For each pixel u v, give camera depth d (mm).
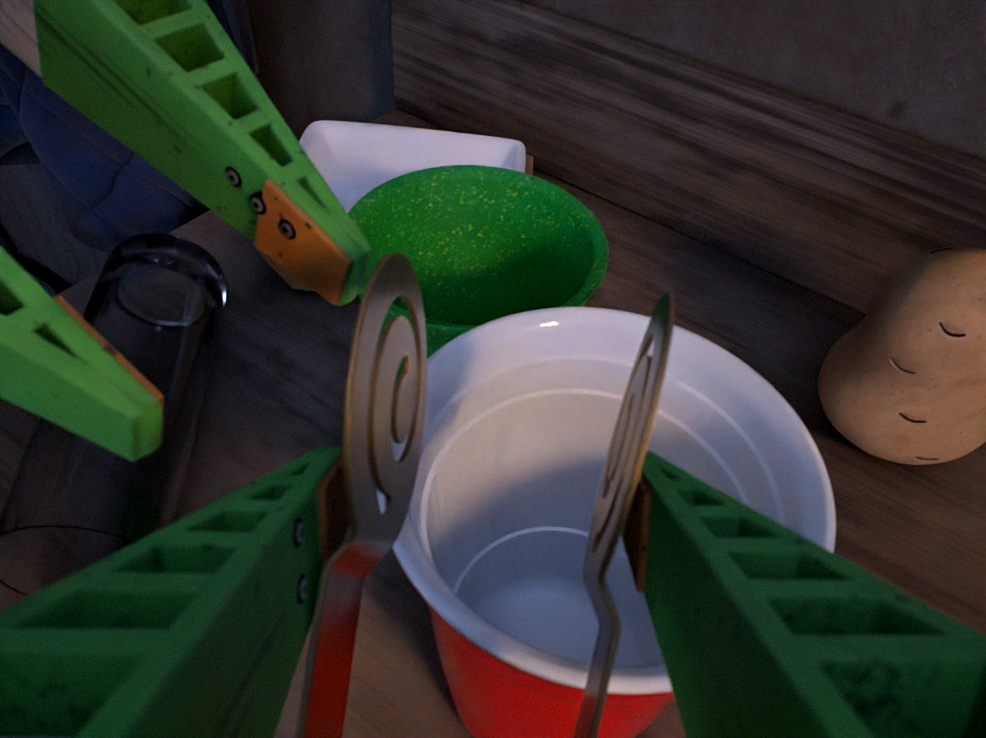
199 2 126
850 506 300
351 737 229
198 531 84
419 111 483
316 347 342
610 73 386
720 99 360
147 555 76
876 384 277
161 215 529
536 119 432
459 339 180
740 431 182
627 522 113
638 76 378
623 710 159
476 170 261
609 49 379
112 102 129
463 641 152
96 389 91
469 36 426
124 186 509
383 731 231
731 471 187
